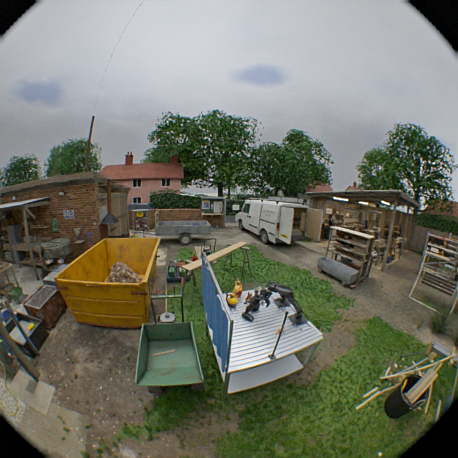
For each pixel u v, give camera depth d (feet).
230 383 4.181
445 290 3.916
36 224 10.477
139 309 6.956
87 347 4.868
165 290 11.422
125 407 2.714
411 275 10.342
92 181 12.320
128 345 5.953
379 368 3.282
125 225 23.951
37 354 2.611
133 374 4.399
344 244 14.159
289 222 18.974
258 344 4.353
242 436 2.228
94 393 2.717
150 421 2.460
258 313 5.965
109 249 12.746
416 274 10.152
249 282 13.457
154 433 1.998
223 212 36.687
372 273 12.993
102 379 3.555
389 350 3.911
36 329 3.441
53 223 11.302
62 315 6.129
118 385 3.595
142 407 2.969
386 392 1.842
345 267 12.776
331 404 2.709
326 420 2.100
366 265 11.485
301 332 4.668
